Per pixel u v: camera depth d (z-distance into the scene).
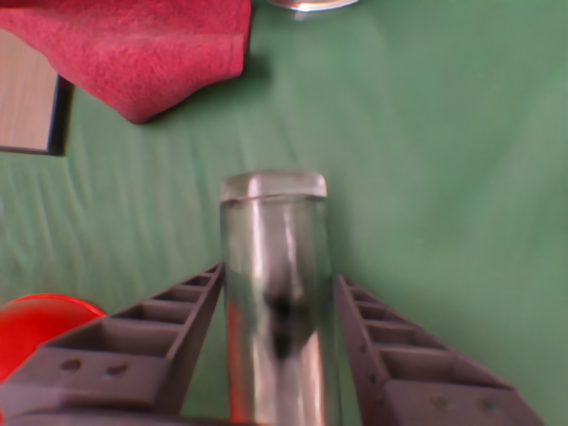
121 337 0.093
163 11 0.179
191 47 0.153
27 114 0.219
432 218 0.158
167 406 0.077
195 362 0.104
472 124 0.156
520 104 0.150
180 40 0.154
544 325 0.144
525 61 0.151
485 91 0.155
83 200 0.218
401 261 0.161
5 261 0.235
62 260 0.220
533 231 0.147
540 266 0.145
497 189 0.151
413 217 0.161
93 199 0.216
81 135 0.221
